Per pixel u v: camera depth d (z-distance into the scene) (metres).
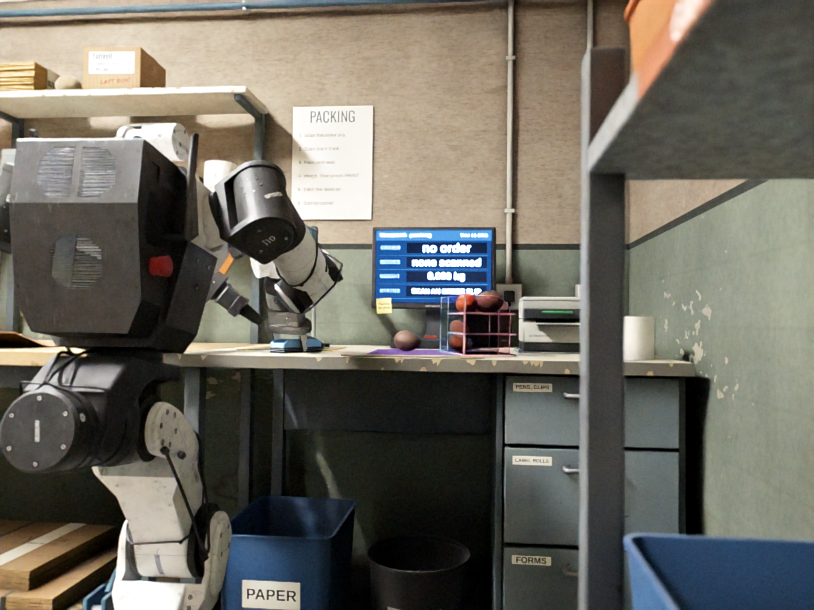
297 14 2.402
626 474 1.476
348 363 1.512
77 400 0.893
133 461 1.048
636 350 1.527
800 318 1.048
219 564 1.259
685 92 0.324
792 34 0.259
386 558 1.832
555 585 1.483
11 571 1.762
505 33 2.327
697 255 1.548
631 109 0.355
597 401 0.493
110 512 2.413
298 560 1.615
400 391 2.238
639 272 2.111
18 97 2.203
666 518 1.465
